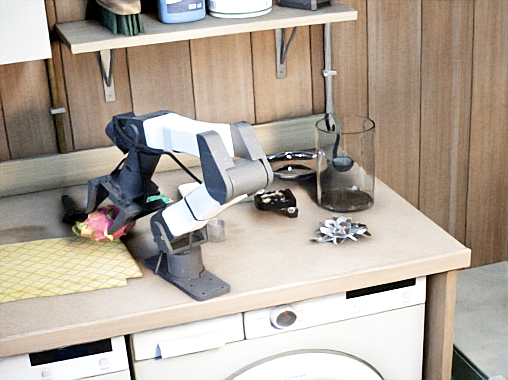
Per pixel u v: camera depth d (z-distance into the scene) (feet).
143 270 6.348
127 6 6.608
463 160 8.811
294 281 6.132
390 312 6.814
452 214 9.027
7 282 6.204
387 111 8.355
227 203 5.444
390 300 6.752
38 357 6.007
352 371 6.748
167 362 6.415
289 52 7.846
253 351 6.591
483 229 9.216
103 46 6.642
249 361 6.617
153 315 5.864
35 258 6.501
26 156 7.536
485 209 9.123
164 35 6.742
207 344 6.331
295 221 6.926
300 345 6.692
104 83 7.465
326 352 6.823
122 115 6.156
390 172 8.623
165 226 5.996
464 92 8.513
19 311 5.920
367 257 6.382
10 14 6.295
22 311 5.918
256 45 7.735
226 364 6.568
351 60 8.046
